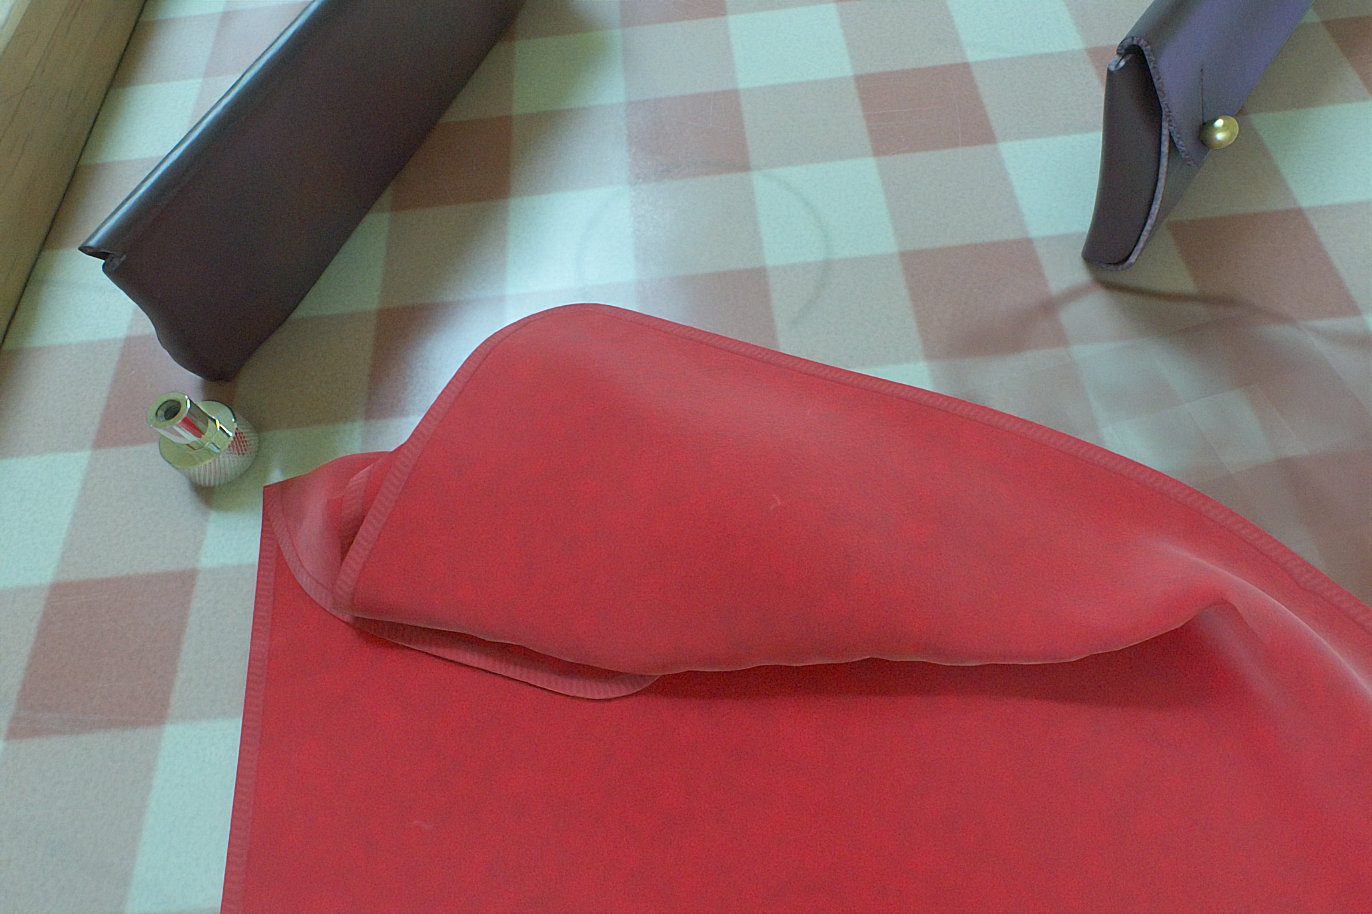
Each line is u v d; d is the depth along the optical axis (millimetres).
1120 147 173
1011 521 169
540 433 175
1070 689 157
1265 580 163
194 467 184
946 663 155
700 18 260
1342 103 223
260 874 152
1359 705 136
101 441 201
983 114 231
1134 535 168
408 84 224
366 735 162
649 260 215
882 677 161
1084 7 249
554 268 216
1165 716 153
